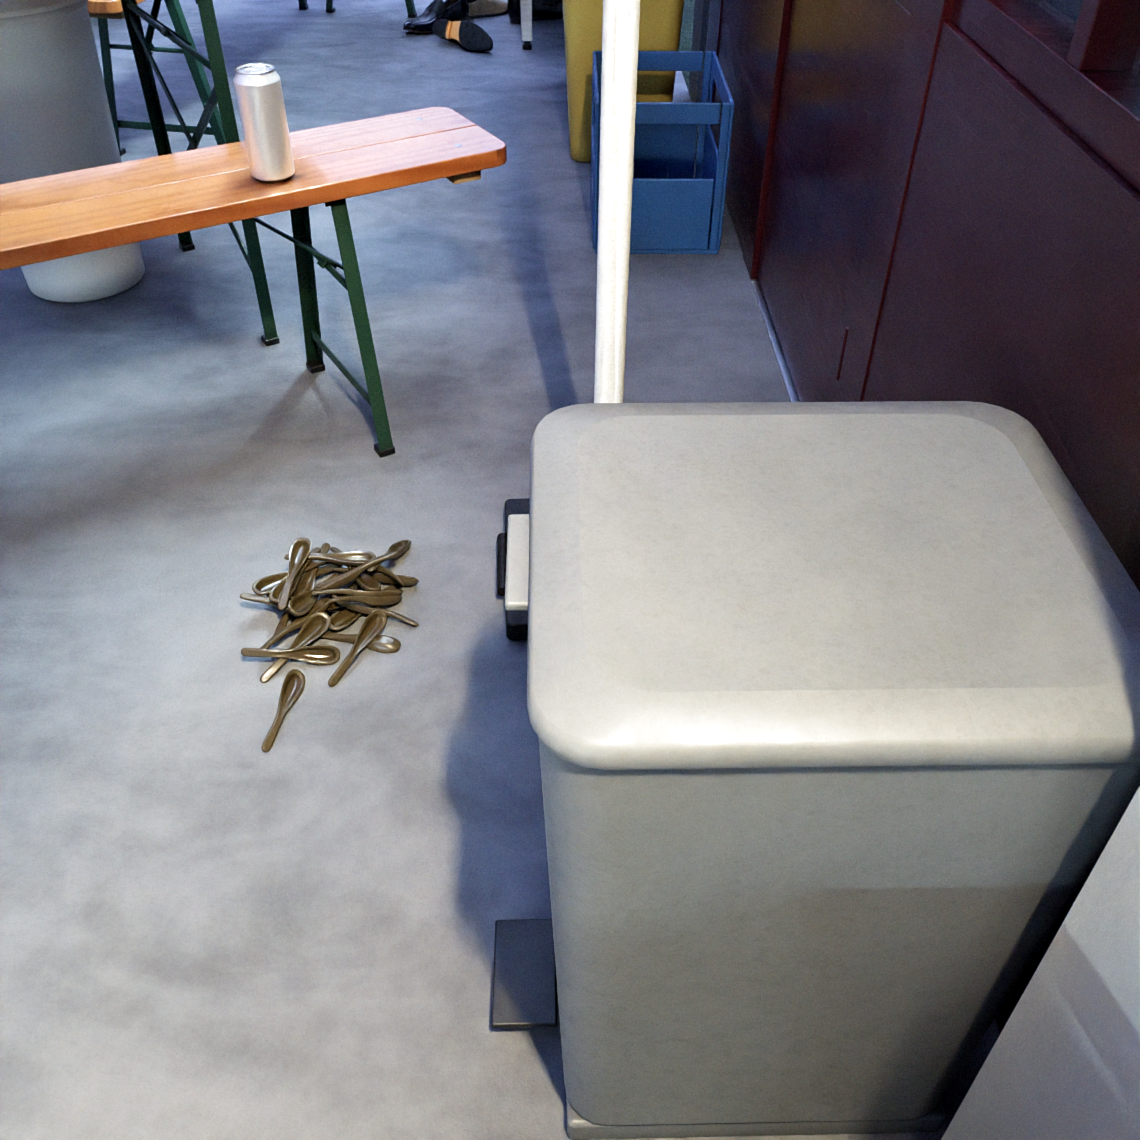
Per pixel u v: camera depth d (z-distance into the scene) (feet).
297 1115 3.423
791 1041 2.905
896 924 2.493
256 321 7.450
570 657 2.152
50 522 5.728
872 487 2.584
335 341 7.243
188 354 7.096
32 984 3.752
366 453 6.238
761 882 2.356
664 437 2.742
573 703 2.069
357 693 4.806
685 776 2.088
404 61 12.158
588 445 2.712
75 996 3.720
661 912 2.433
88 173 5.400
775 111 7.212
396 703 4.762
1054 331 3.217
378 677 4.882
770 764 2.043
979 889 2.396
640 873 2.321
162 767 4.482
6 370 6.924
